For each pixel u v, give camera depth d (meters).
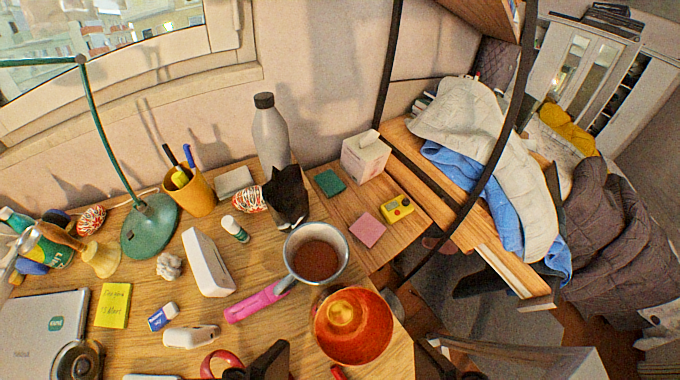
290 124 0.435
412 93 0.573
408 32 0.432
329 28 0.330
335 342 0.113
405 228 0.376
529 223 0.153
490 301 0.409
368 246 0.337
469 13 0.372
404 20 0.399
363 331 0.123
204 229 0.247
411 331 0.418
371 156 0.448
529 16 0.109
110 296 0.088
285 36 0.301
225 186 0.312
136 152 0.255
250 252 0.227
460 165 0.330
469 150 0.288
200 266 0.145
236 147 0.393
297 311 0.158
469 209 0.288
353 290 0.172
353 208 0.438
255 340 0.117
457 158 0.341
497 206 0.222
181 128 0.294
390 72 0.448
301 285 0.191
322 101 0.441
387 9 0.356
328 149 0.568
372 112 0.568
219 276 0.156
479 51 0.720
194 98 0.279
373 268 0.299
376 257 0.321
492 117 0.291
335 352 0.091
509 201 0.202
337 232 0.188
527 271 0.157
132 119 0.222
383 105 0.519
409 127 0.497
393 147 0.521
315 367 0.094
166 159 0.307
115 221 0.200
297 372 0.088
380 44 0.415
